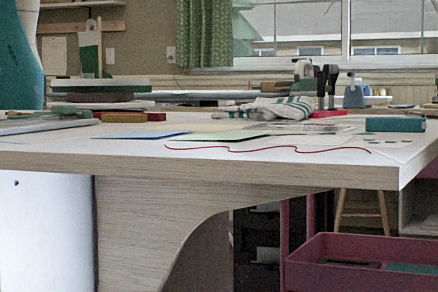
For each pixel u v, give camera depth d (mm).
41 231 1063
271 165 767
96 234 1201
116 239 1170
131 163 833
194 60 4822
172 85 5018
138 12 5077
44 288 1073
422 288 1652
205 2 4737
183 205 1117
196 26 4813
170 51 5002
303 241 2295
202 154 834
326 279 1740
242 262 2365
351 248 2068
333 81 2547
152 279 1151
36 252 1053
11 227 1000
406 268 1915
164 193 1128
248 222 2345
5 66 3301
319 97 2361
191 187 1109
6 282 994
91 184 1182
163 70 5044
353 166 733
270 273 2339
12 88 3309
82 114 1333
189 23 4849
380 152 835
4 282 990
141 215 1148
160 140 1018
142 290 1160
